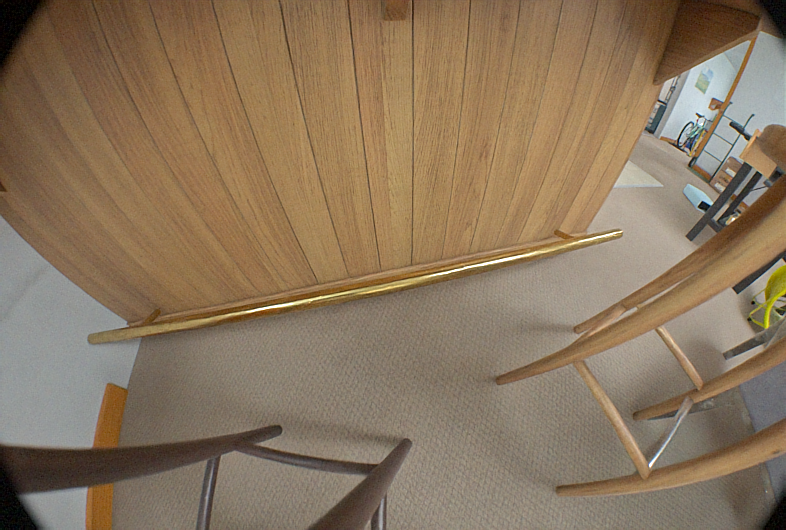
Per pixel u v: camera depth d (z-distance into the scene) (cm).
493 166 47.3
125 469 8.8
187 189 33.3
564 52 28.5
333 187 43.1
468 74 31.3
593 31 24.7
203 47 18.7
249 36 20.1
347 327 65.1
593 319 51.3
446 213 55.4
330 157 38.3
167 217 35.5
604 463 35.5
